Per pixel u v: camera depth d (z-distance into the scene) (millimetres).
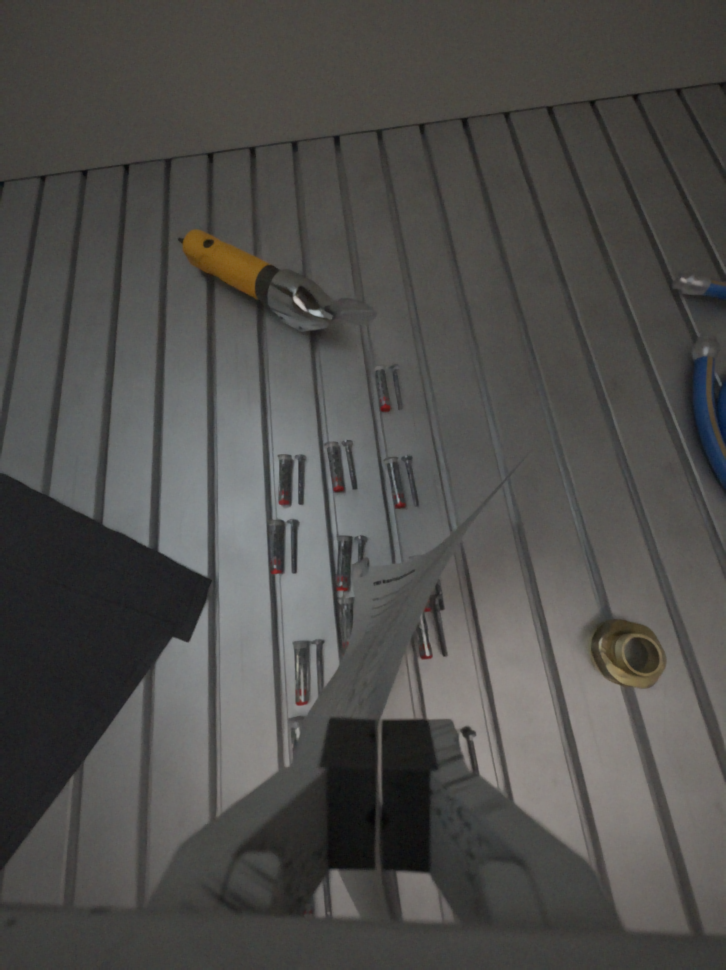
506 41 494
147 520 415
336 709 172
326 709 208
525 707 348
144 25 446
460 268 490
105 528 406
